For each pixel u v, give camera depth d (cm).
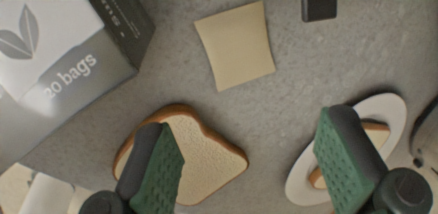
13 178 120.4
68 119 6.8
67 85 6.2
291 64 16.9
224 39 14.0
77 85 6.3
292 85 18.1
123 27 7.0
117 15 6.9
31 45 5.1
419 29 18.2
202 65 15.3
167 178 6.9
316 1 10.3
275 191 27.2
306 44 16.2
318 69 17.8
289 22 14.9
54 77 5.9
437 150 23.7
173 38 13.8
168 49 14.1
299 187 25.1
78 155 17.0
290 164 24.5
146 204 5.1
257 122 19.5
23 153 7.0
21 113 6.1
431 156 25.2
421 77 22.9
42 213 97.3
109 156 17.8
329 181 6.5
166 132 7.3
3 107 5.8
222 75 15.5
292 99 19.0
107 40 5.8
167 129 7.3
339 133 5.8
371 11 15.7
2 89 5.4
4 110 5.8
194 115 16.0
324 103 20.3
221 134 19.3
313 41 16.2
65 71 5.9
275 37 15.3
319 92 19.3
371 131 21.6
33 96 6.0
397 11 16.3
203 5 13.0
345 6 15.0
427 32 18.7
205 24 13.4
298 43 16.0
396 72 20.8
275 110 19.2
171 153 7.3
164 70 14.8
